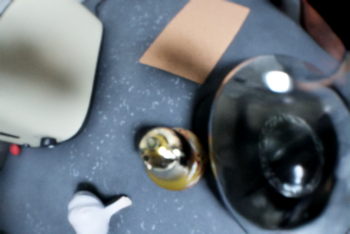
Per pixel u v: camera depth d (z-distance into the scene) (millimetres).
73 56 208
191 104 207
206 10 188
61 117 221
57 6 156
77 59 216
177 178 184
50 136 245
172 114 217
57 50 181
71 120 237
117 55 256
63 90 206
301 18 95
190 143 176
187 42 204
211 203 195
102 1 283
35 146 297
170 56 215
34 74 163
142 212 230
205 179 199
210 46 191
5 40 116
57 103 206
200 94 202
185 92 210
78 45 212
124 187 241
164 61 219
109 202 250
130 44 247
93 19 231
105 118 258
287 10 115
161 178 189
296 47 131
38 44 154
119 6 265
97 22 242
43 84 179
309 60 124
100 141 260
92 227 207
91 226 207
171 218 214
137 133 236
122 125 246
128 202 231
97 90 268
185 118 210
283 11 121
